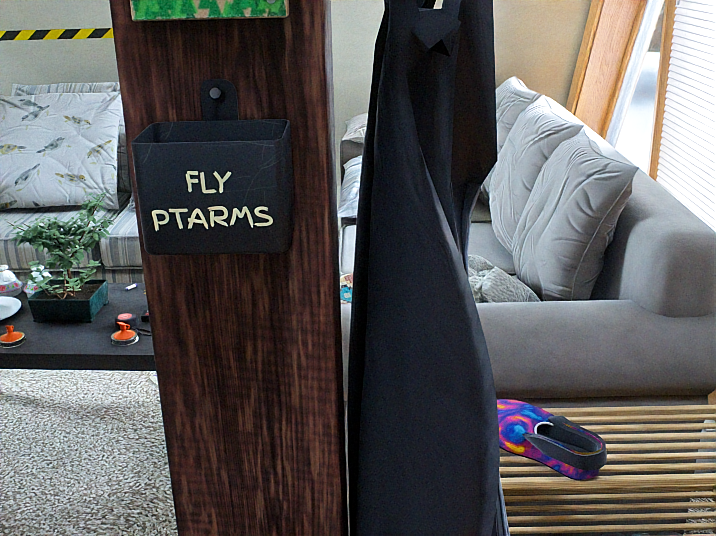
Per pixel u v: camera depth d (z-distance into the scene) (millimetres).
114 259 3025
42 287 2358
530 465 1946
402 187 585
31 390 2808
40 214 3263
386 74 573
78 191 3245
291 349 615
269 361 619
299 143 557
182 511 672
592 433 1551
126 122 552
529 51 3527
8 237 3004
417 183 583
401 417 627
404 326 609
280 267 591
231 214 510
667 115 2589
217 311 604
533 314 1842
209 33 530
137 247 3006
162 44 533
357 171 3163
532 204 2220
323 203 573
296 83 542
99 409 2683
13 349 2219
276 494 665
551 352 1790
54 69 3582
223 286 596
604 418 1715
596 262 2014
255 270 592
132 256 3019
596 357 1789
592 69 3407
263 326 608
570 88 3624
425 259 596
